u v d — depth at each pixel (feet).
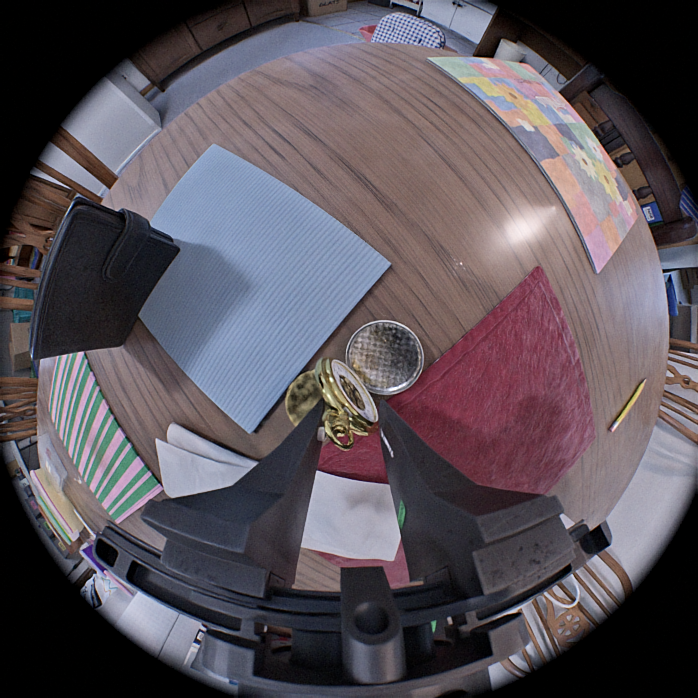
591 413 0.505
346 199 0.431
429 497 0.173
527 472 0.518
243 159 0.395
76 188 0.432
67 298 0.191
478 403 0.481
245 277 0.432
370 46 0.341
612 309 0.471
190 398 0.475
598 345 0.484
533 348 0.471
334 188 0.427
